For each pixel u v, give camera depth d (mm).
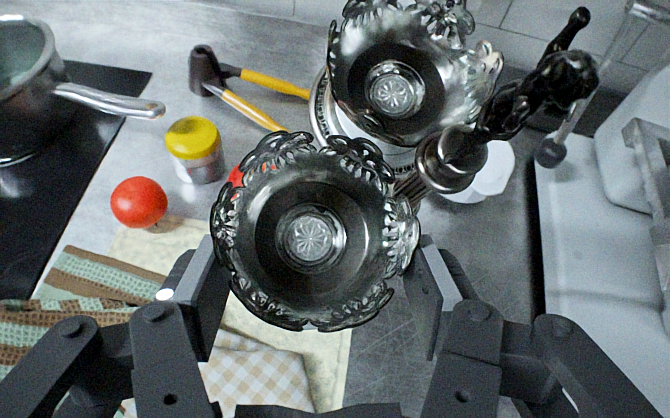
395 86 167
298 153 139
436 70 164
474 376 71
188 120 448
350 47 157
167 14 588
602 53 549
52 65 443
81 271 402
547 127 602
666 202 294
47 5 593
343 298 137
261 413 71
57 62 457
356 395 377
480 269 462
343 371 383
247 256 137
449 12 150
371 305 126
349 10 145
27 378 72
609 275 419
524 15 527
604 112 610
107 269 404
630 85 583
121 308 358
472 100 152
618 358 370
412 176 137
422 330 115
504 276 461
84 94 413
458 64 159
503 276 460
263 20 576
